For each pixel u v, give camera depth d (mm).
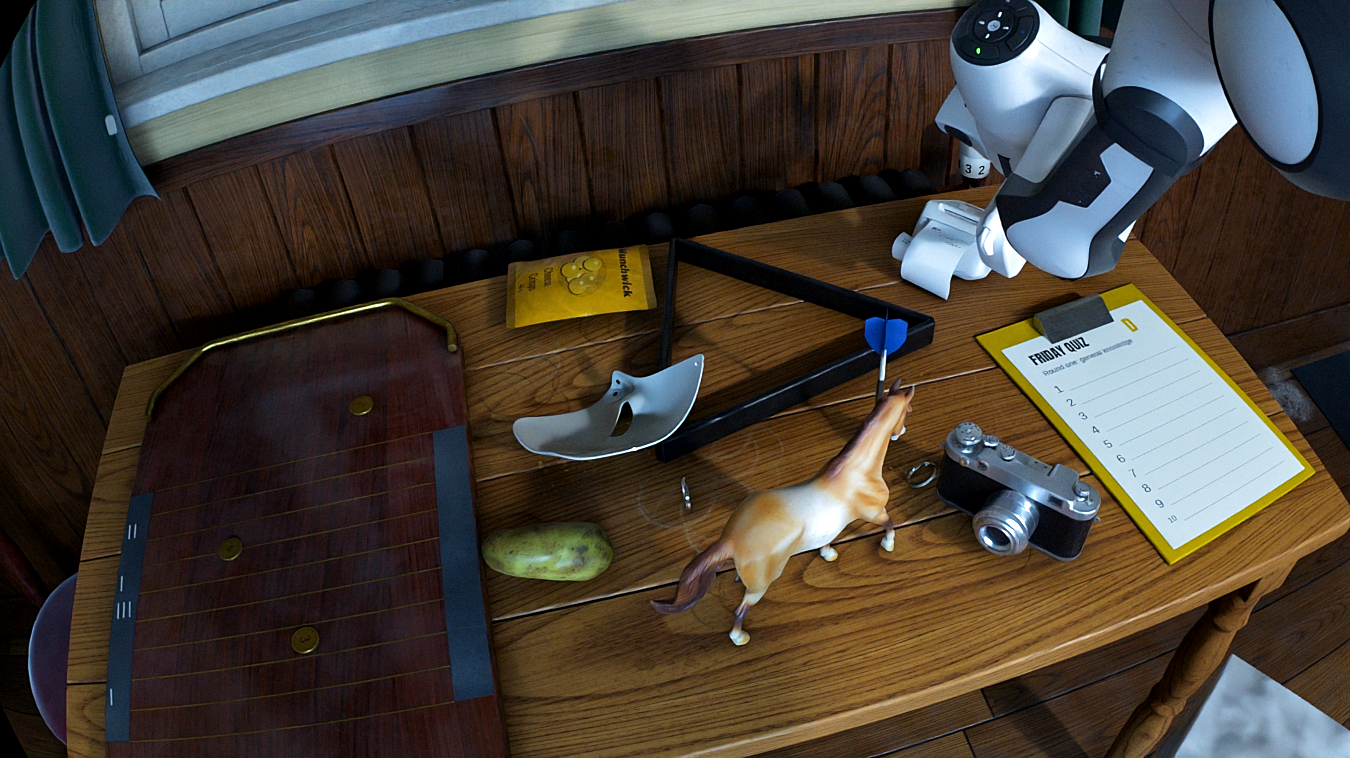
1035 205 590
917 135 1277
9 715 1357
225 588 737
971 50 619
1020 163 632
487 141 1133
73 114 835
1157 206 1477
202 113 994
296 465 839
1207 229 1546
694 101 1164
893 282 1014
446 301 1041
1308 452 790
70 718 652
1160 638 1450
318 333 980
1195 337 920
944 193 1135
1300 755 533
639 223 1273
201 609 721
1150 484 779
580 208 1234
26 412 1195
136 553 766
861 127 1247
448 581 736
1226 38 261
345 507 799
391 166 1121
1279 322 1800
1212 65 391
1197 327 931
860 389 898
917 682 671
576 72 1087
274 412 894
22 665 1481
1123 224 540
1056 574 729
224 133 1021
